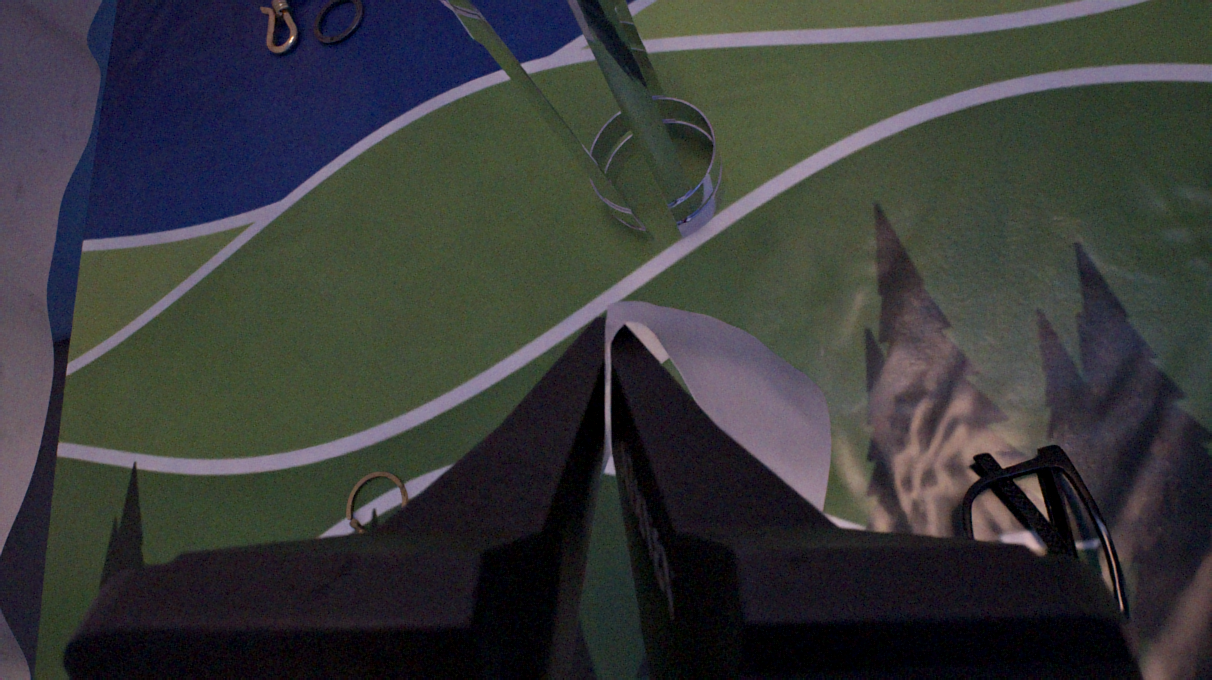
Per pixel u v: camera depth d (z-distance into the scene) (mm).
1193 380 257
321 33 450
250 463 374
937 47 324
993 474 256
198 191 446
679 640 77
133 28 519
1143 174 282
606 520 309
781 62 346
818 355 301
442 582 50
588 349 112
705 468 83
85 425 419
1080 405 267
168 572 50
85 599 383
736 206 332
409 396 356
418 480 341
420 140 401
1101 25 304
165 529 379
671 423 93
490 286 360
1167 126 285
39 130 468
